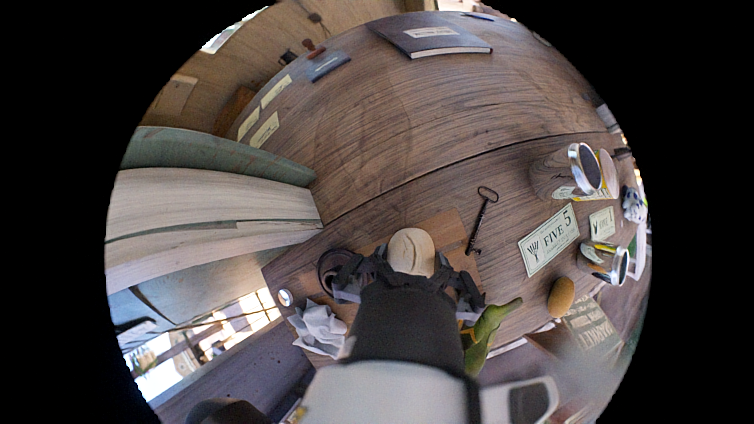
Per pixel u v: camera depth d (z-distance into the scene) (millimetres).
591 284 129
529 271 182
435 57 137
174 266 66
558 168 87
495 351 1086
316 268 266
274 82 234
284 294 317
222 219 103
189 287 151
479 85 137
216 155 85
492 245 199
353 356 62
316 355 349
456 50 109
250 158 123
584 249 119
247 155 116
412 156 205
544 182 123
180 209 60
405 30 101
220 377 215
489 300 213
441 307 82
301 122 240
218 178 100
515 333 206
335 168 242
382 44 147
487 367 1132
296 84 221
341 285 130
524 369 1005
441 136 186
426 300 83
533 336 766
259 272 435
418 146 199
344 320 293
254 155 124
